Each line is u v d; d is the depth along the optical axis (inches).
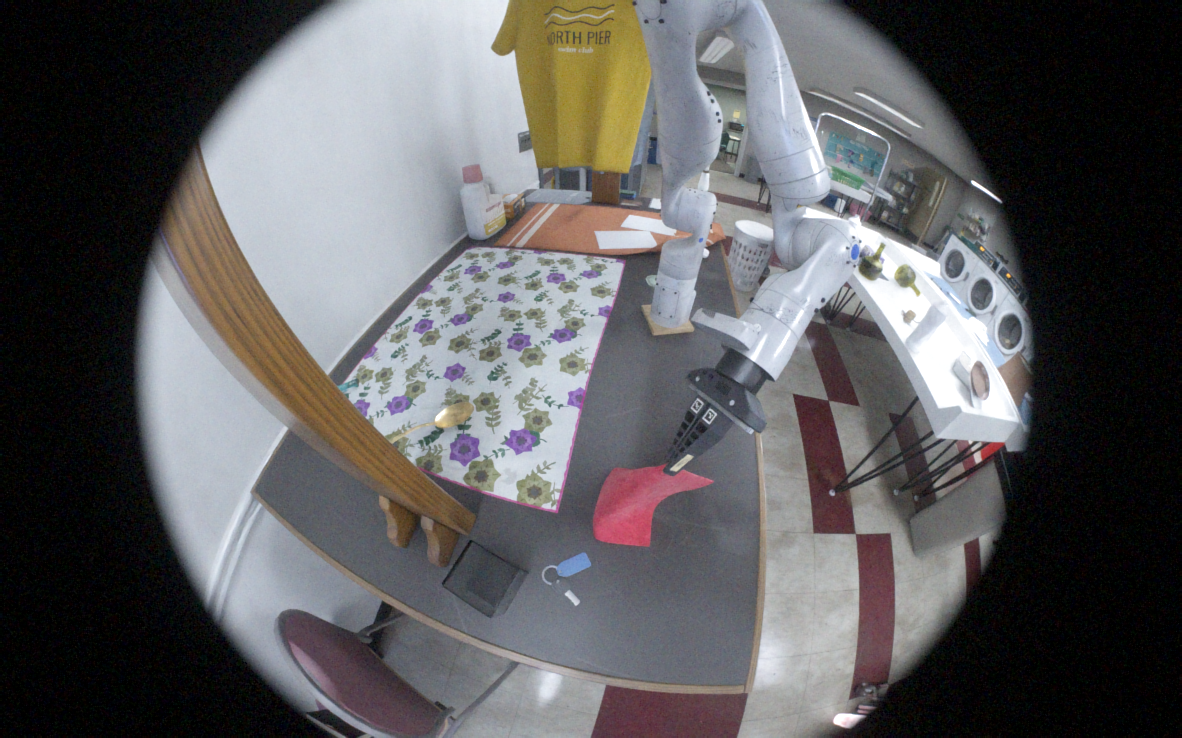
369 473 8.38
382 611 34.21
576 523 17.40
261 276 16.51
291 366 5.28
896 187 168.30
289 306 20.08
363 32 14.04
